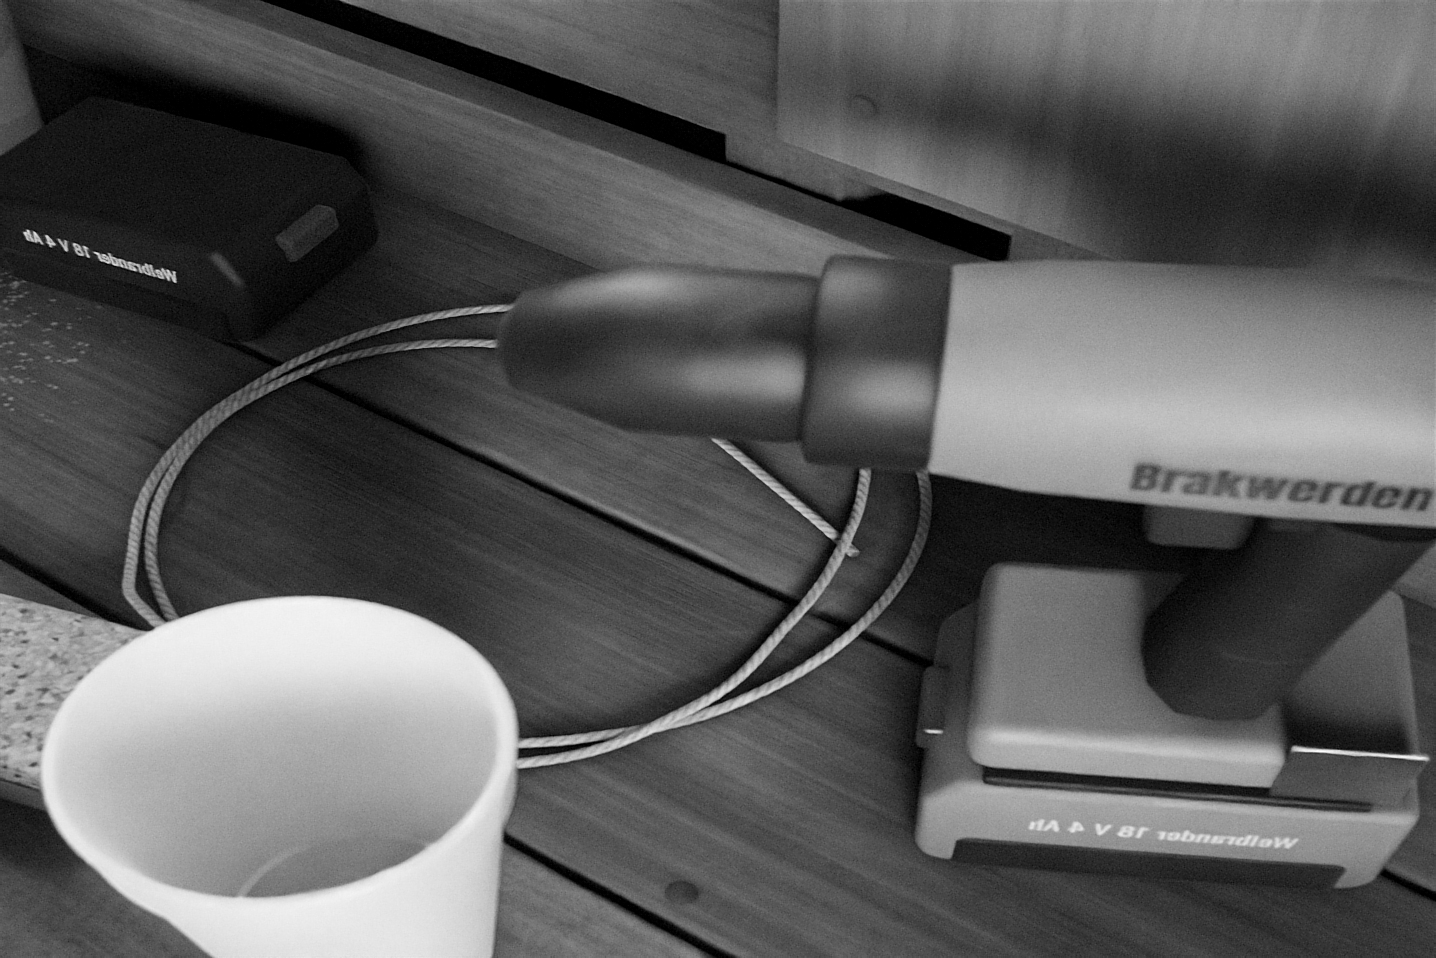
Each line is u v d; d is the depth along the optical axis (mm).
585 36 641
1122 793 476
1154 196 532
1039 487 386
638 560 602
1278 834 485
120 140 687
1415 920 505
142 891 375
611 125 660
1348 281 373
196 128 692
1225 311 364
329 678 449
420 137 704
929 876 518
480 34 672
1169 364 361
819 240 619
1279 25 464
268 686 448
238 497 623
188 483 628
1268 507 378
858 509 609
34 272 695
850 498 621
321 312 690
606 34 634
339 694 454
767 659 573
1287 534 406
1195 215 529
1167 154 518
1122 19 491
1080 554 602
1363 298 366
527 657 574
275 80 730
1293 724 463
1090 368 363
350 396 663
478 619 585
